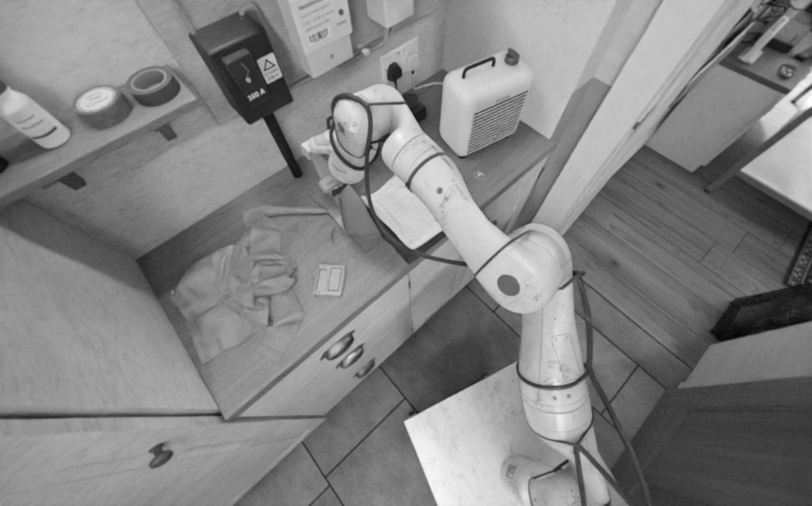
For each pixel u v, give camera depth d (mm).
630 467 1265
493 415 837
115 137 528
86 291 573
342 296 786
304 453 1409
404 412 1474
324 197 909
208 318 755
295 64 767
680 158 2057
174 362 659
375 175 952
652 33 723
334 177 653
